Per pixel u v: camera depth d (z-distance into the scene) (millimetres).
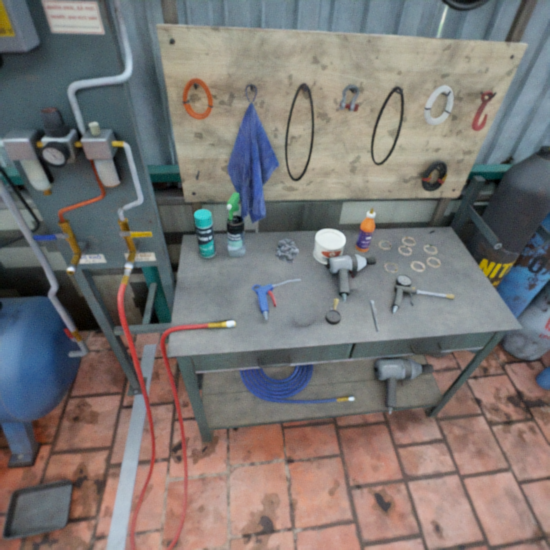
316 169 1405
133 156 986
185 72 1100
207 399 1717
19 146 844
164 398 1864
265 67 1121
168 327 1567
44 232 1602
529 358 2140
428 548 1477
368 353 1316
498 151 1710
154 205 1125
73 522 1457
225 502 1547
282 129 1272
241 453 1697
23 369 1281
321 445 1748
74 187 1026
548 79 1508
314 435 1781
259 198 1362
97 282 1863
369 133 1326
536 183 1328
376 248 1562
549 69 1482
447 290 1406
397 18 1271
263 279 1382
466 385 2036
